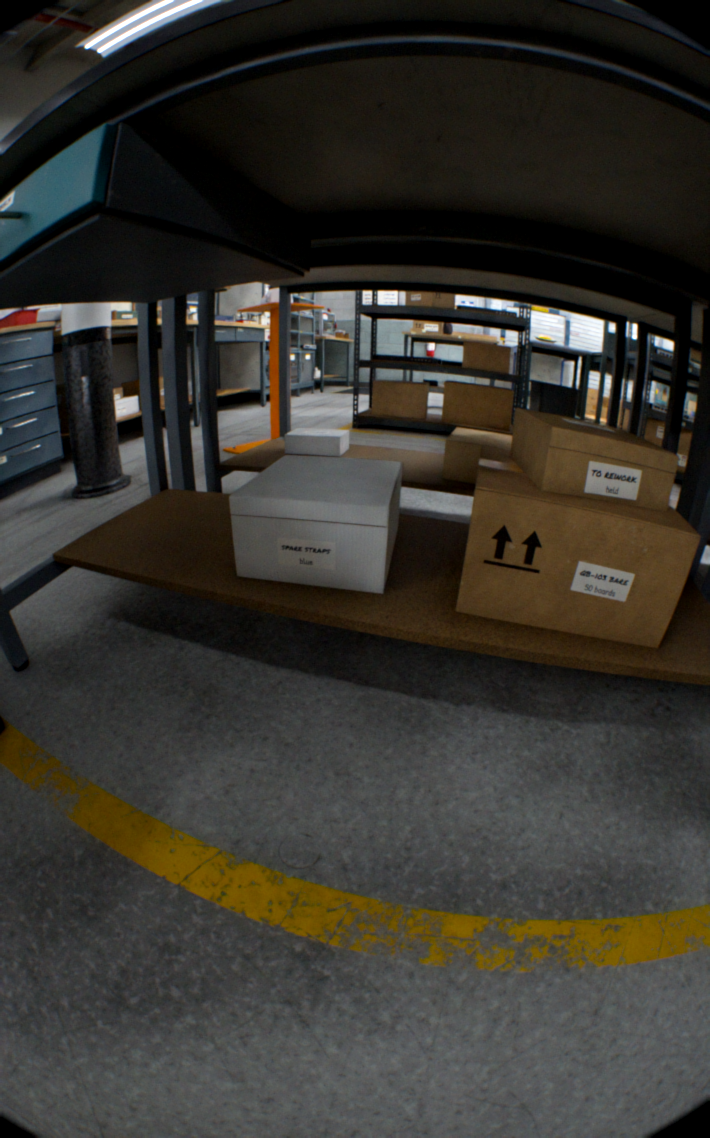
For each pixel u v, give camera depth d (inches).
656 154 6.85
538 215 19.78
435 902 15.35
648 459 18.28
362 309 101.14
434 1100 5.63
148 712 25.72
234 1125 4.03
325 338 208.87
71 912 12.48
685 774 19.39
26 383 66.04
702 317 28.85
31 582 28.17
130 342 113.72
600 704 26.41
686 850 14.52
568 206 16.69
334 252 35.95
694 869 13.18
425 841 18.54
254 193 16.72
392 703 27.65
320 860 17.62
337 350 264.24
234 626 34.85
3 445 64.96
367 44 4.38
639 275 20.51
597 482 19.57
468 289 51.86
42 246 10.28
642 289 27.62
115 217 10.07
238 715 26.26
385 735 25.18
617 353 48.38
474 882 16.13
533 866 16.43
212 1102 5.10
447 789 21.45
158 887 15.15
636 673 19.27
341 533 24.23
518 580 21.84
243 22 3.18
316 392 228.30
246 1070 7.13
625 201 12.92
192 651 31.72
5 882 12.43
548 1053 6.73
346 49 4.69
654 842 15.79
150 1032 7.93
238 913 14.62
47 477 81.40
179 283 24.44
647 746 22.26
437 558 29.88
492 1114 4.21
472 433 50.96
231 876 16.38
